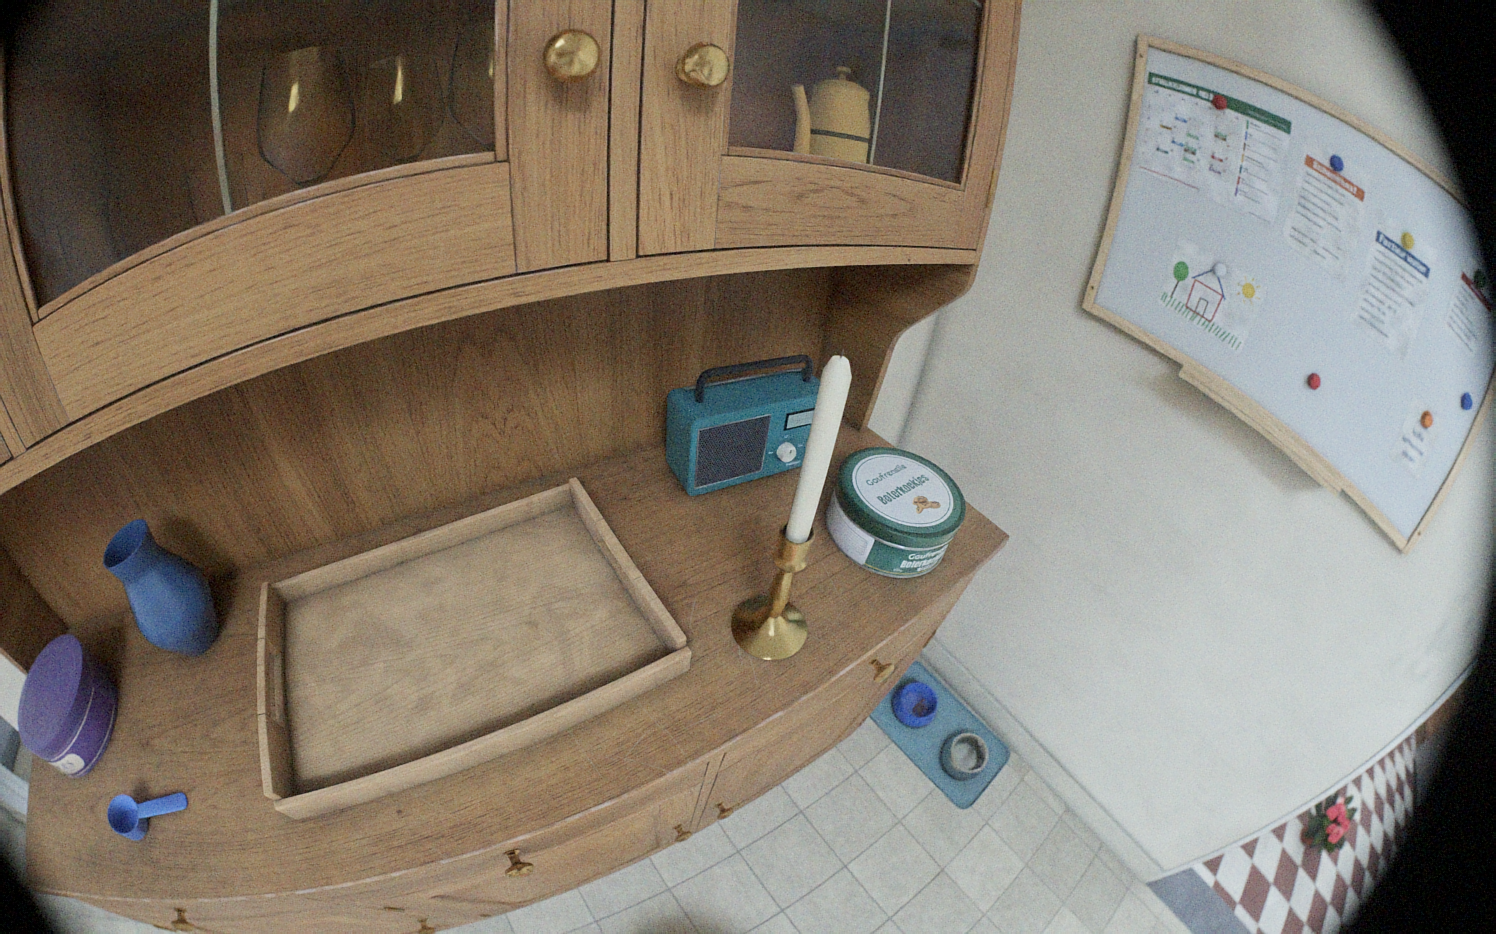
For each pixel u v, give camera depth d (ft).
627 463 2.443
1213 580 1.869
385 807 0.986
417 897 1.175
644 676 1.388
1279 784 1.044
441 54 1.098
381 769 1.063
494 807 1.075
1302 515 1.247
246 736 0.996
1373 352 0.666
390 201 0.711
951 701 4.153
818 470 1.207
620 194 0.960
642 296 2.069
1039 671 3.315
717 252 1.175
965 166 1.482
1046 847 2.669
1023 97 2.222
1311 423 1.141
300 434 1.506
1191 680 1.983
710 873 2.877
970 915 2.315
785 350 2.735
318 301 0.725
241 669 1.194
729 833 3.178
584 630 1.612
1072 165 2.155
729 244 1.180
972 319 3.301
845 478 2.036
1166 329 1.946
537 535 1.963
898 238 1.494
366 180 0.667
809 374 2.299
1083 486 2.773
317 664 1.297
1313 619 1.114
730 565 1.942
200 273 0.536
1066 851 2.569
